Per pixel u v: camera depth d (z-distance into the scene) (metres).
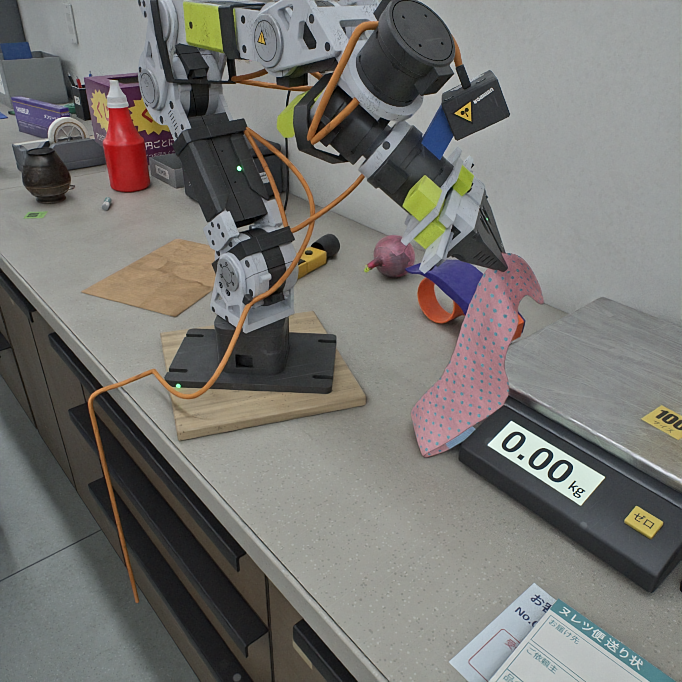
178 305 0.977
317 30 0.477
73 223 1.273
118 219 1.297
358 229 1.273
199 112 0.718
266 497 0.633
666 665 0.488
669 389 0.680
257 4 0.566
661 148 0.796
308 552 0.575
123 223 1.278
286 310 0.767
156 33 0.641
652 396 0.668
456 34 0.975
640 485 0.583
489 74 0.505
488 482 0.657
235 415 0.723
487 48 0.941
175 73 0.675
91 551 1.519
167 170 1.482
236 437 0.712
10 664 1.274
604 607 0.532
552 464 0.619
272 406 0.739
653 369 0.713
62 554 1.510
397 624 0.514
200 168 0.685
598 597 0.540
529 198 0.970
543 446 0.636
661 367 0.717
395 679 0.475
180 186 1.482
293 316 0.927
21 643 1.313
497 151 0.987
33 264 1.101
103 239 1.204
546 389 0.676
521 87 0.919
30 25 2.478
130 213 1.329
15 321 1.445
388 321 0.949
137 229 1.251
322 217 1.329
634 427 0.623
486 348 0.609
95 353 0.858
